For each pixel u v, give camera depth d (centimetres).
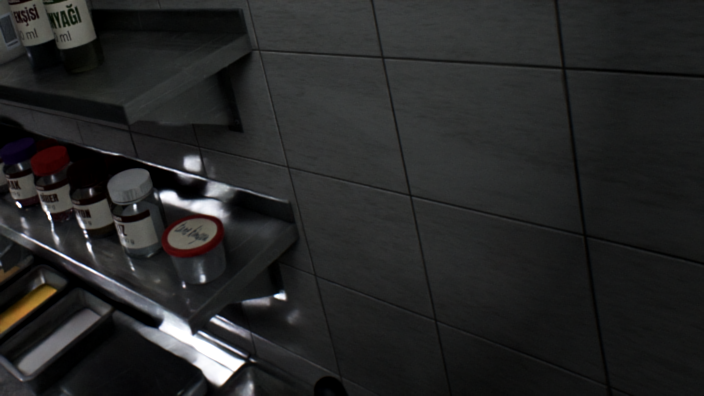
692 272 70.6
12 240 150.6
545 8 70.5
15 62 124.3
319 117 98.7
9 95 112.1
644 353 77.5
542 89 73.9
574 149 74.1
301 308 119.2
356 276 106.0
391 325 104.5
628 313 76.9
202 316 98.2
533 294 84.4
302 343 122.9
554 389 87.7
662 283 73.0
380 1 84.0
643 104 67.5
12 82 112.3
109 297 170.7
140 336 147.8
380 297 103.9
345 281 108.3
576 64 70.4
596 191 74.0
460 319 94.3
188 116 105.8
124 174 115.1
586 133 72.4
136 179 112.2
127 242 112.4
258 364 125.8
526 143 77.5
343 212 102.7
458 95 81.3
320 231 108.0
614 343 79.5
